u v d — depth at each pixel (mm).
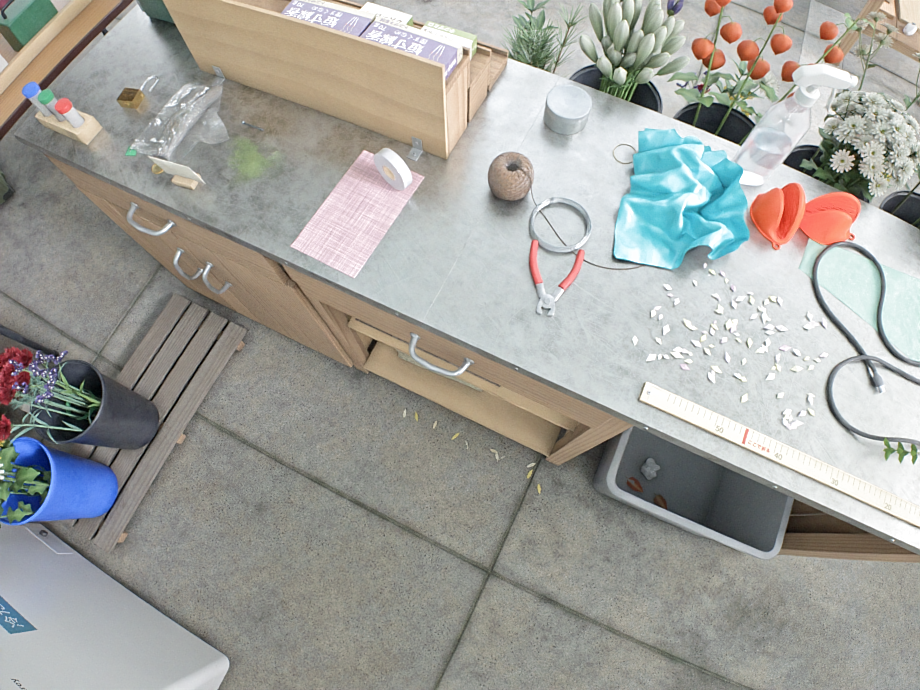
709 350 808
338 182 919
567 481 1556
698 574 1458
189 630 1400
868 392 782
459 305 835
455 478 1559
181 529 1500
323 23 798
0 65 1168
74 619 1075
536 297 840
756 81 1457
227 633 1400
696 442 757
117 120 980
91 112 990
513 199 881
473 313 830
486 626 1415
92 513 1406
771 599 1428
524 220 891
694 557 1476
